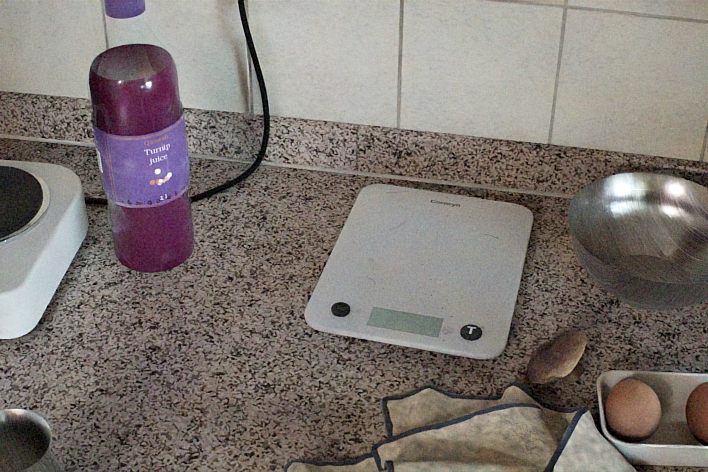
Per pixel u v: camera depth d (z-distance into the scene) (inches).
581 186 41.16
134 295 36.46
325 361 33.90
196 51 41.40
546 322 35.48
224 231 39.52
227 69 41.63
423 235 38.22
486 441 29.96
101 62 33.89
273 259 38.17
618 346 34.50
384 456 30.07
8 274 33.70
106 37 41.87
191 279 37.21
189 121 42.79
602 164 40.39
